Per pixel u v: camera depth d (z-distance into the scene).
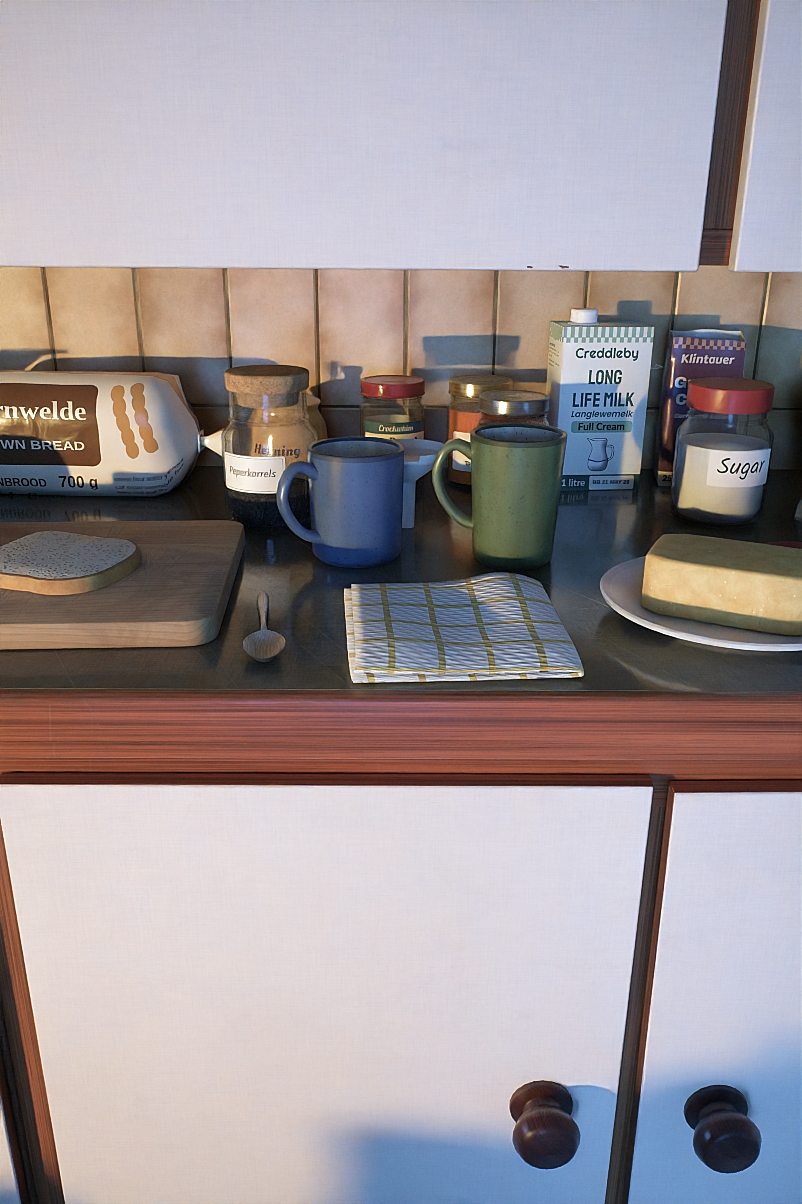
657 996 0.730
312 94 0.588
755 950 0.715
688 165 0.603
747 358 1.116
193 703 0.603
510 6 0.572
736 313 1.098
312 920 0.703
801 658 0.660
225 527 0.861
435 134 0.596
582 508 0.998
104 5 0.571
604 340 1.008
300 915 0.701
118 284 1.083
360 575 0.807
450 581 0.753
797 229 0.617
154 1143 0.782
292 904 0.698
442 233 0.617
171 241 0.618
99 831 0.674
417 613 0.698
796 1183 0.802
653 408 1.138
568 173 0.605
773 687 0.619
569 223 0.615
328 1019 0.737
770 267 0.625
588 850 0.682
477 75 0.585
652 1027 0.741
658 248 0.621
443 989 0.727
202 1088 0.761
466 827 0.675
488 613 0.698
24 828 0.673
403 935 0.708
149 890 0.693
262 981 0.723
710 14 0.574
